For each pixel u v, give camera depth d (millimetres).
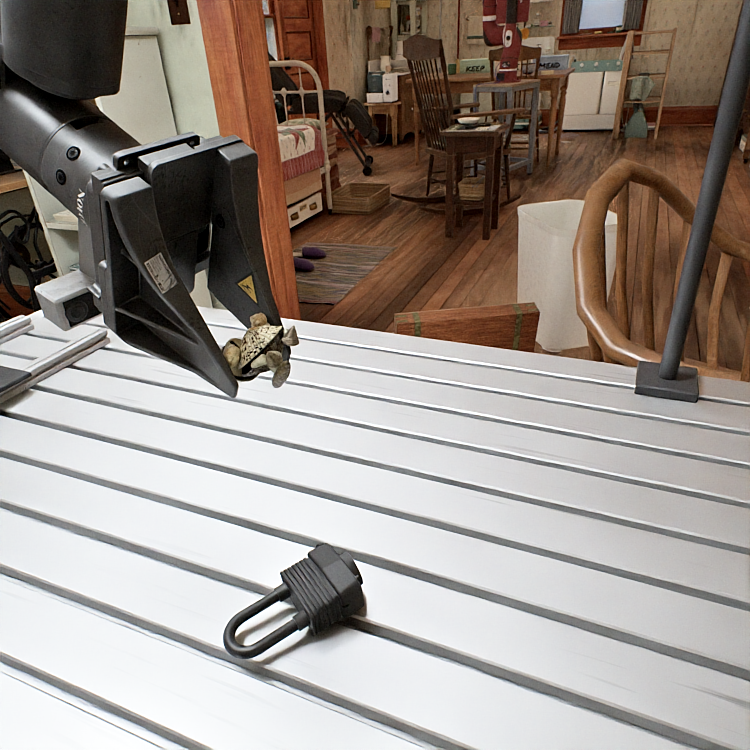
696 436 571
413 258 3419
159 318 330
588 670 370
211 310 906
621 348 876
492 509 498
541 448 567
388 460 562
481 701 357
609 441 578
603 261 1069
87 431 634
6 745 350
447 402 646
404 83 6829
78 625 419
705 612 403
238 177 321
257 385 699
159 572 457
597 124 7002
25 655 401
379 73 6638
